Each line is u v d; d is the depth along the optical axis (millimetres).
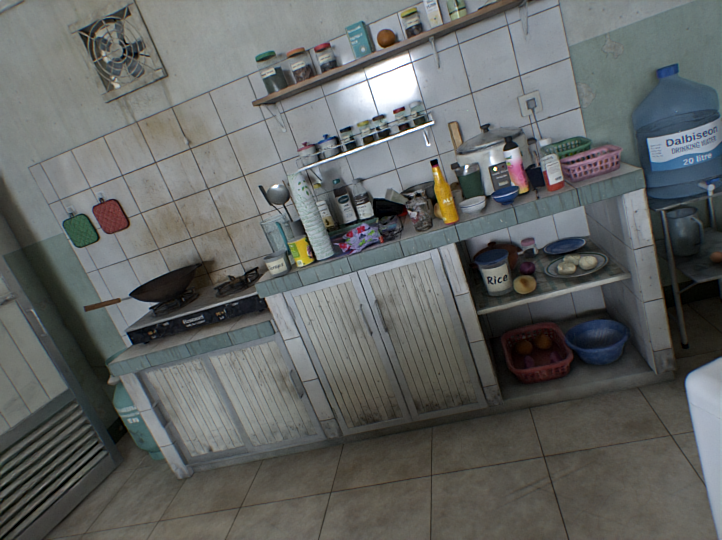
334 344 1892
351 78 2063
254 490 2008
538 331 2286
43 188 2464
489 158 1748
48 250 2598
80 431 2441
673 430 1560
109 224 2461
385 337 1844
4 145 2422
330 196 2256
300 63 1946
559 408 1837
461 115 2049
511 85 1981
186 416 2165
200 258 2468
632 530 1300
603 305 2243
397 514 1629
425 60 1996
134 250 2511
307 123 2155
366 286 1782
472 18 1751
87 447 2453
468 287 1734
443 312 1776
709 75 1873
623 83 1925
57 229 2545
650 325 1678
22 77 2285
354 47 1905
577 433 1689
